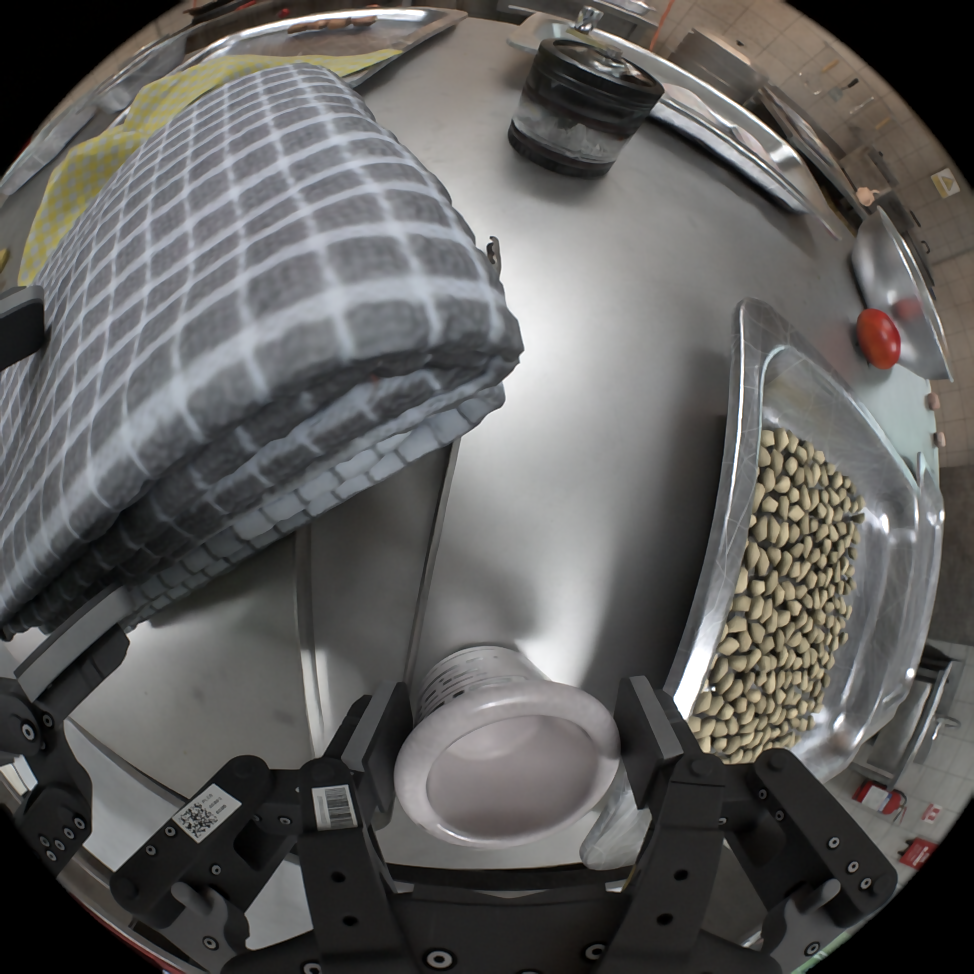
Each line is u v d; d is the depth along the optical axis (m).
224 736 0.112
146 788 0.165
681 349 0.155
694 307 0.158
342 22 0.113
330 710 0.123
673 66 0.146
